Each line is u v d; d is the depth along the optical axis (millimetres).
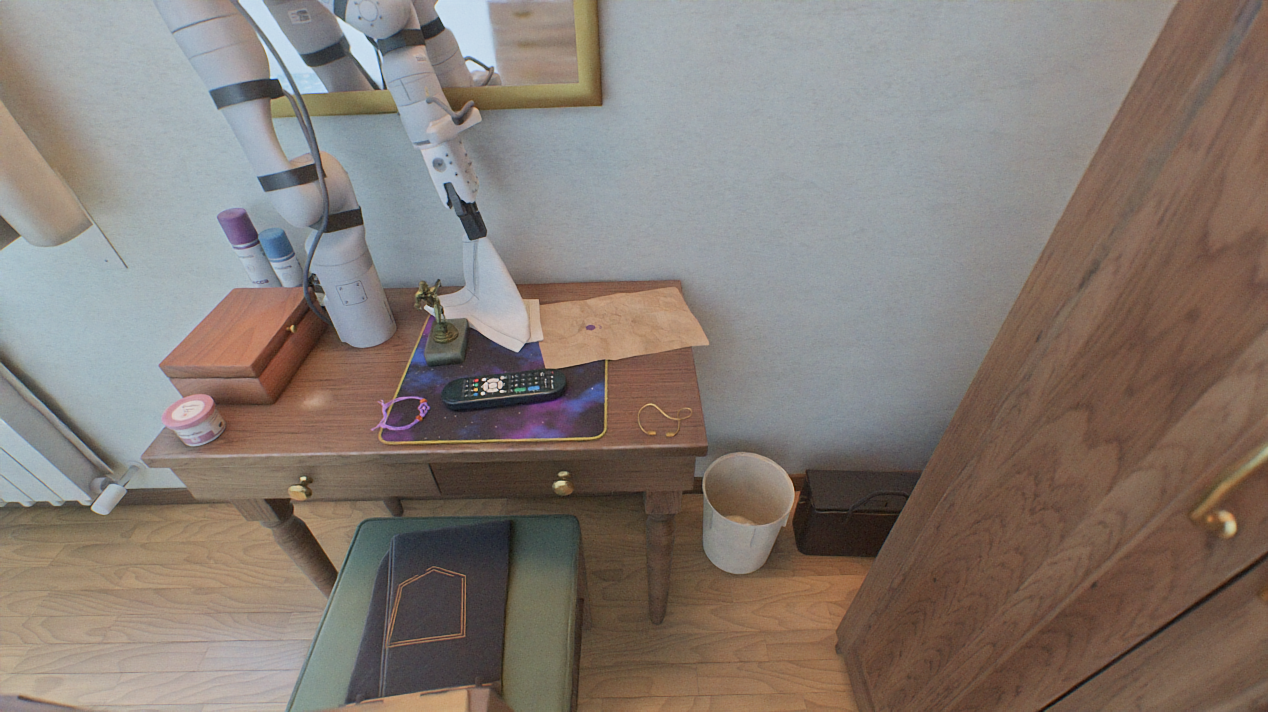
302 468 865
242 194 1027
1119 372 510
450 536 1003
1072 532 569
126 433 1464
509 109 934
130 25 845
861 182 1024
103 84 900
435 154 826
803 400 1404
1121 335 507
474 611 906
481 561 972
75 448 1448
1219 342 423
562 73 876
